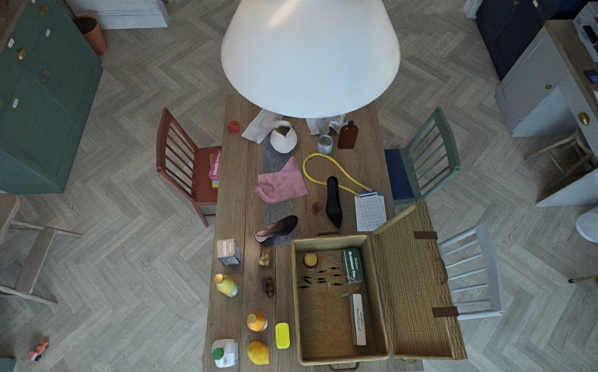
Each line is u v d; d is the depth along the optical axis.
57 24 2.438
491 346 1.978
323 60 0.597
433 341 0.950
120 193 2.469
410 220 1.090
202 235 2.313
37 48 2.227
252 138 1.777
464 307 2.080
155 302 2.111
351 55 0.606
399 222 1.156
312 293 1.391
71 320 2.066
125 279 2.179
